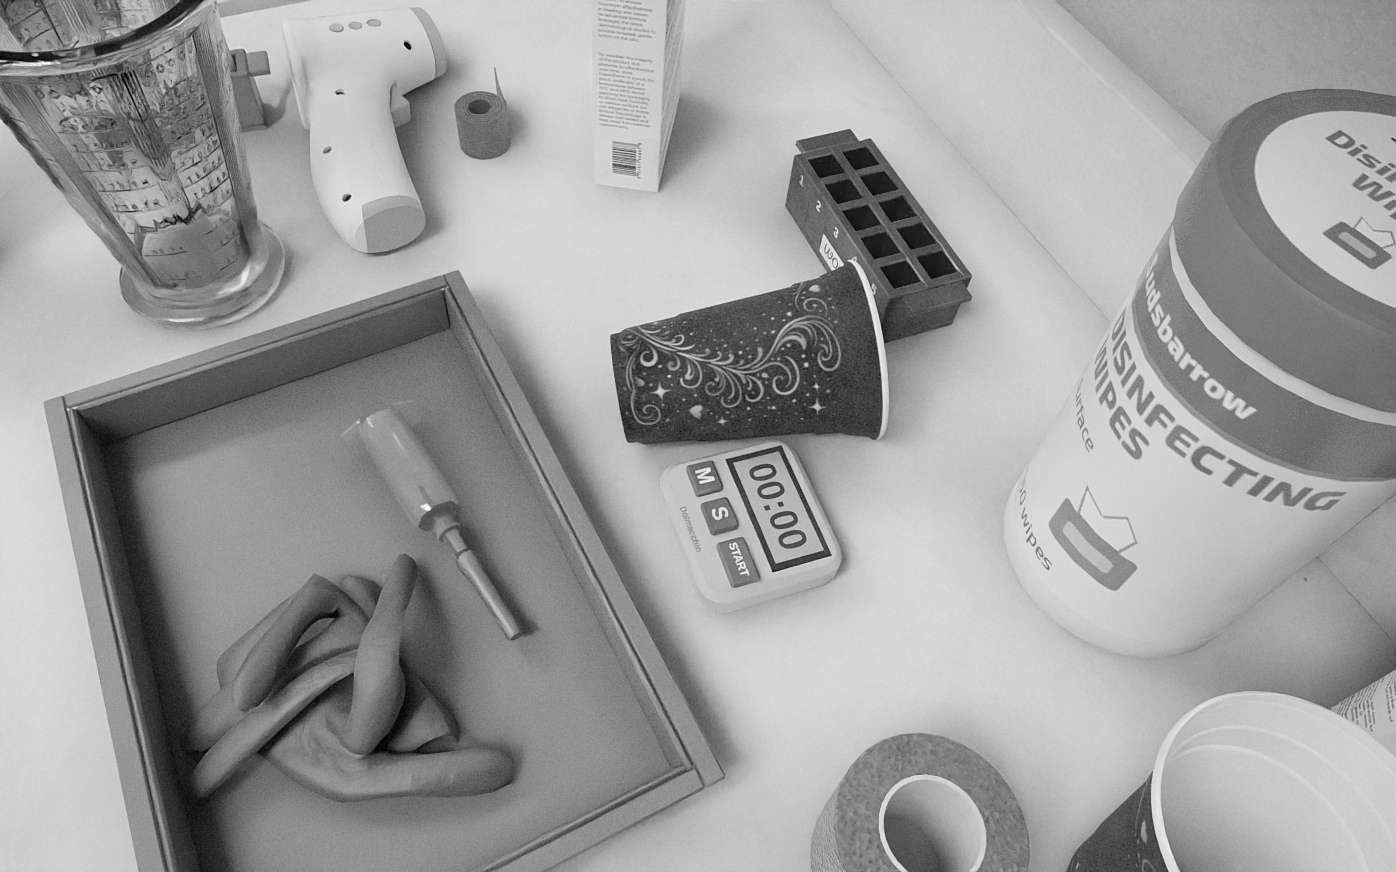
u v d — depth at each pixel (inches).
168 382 16.84
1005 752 15.19
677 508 16.53
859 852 12.38
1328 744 11.47
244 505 16.73
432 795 13.89
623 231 21.06
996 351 19.74
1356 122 11.72
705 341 16.48
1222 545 13.11
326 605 14.87
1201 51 17.64
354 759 13.99
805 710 15.38
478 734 14.78
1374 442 10.96
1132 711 15.67
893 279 19.46
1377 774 11.19
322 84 20.88
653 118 20.21
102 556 14.92
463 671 15.31
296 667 14.35
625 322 19.63
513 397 17.00
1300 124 11.64
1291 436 11.27
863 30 25.08
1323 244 10.49
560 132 22.76
